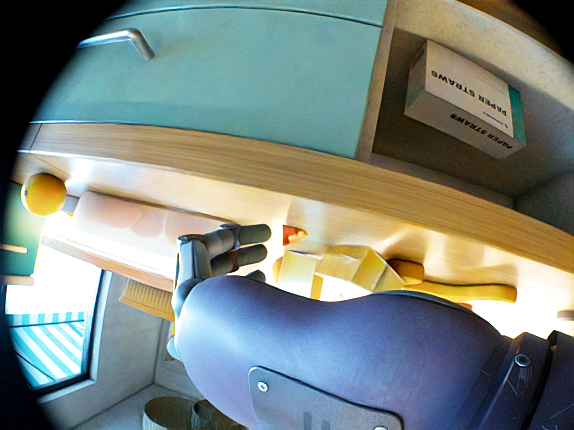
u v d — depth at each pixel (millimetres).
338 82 194
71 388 1712
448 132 408
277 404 63
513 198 779
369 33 204
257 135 185
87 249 635
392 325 56
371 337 56
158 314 646
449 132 407
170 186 206
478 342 51
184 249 123
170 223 390
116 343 2381
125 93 187
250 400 69
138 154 167
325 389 57
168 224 391
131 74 190
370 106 214
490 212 173
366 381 53
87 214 385
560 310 413
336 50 199
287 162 170
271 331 66
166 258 708
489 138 384
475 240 170
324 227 234
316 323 64
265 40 198
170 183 197
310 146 185
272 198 184
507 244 171
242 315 70
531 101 389
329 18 205
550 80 321
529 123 446
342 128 188
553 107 374
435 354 51
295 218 226
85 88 187
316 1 209
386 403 51
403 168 773
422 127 595
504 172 659
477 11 271
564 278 191
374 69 200
